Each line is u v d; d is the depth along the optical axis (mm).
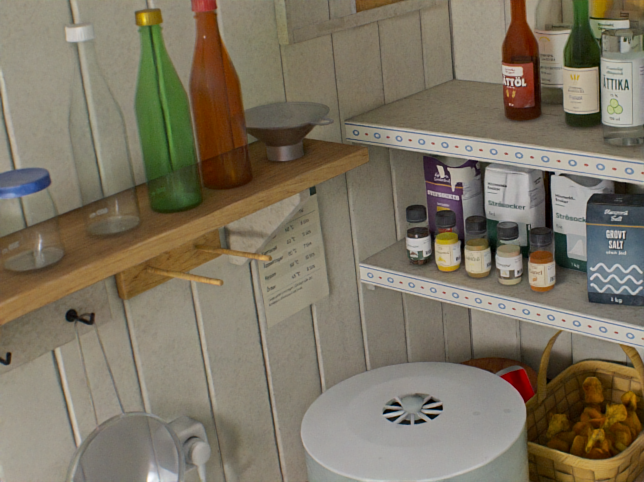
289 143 1444
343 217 1769
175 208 1286
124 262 1160
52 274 1100
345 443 1425
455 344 2124
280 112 1515
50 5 1237
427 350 2041
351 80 1734
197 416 1544
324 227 1731
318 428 1471
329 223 1740
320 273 1725
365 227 1823
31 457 1302
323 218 1725
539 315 1628
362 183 1798
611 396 1915
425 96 1855
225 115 1509
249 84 1540
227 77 1503
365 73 1762
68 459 1352
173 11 1399
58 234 1219
